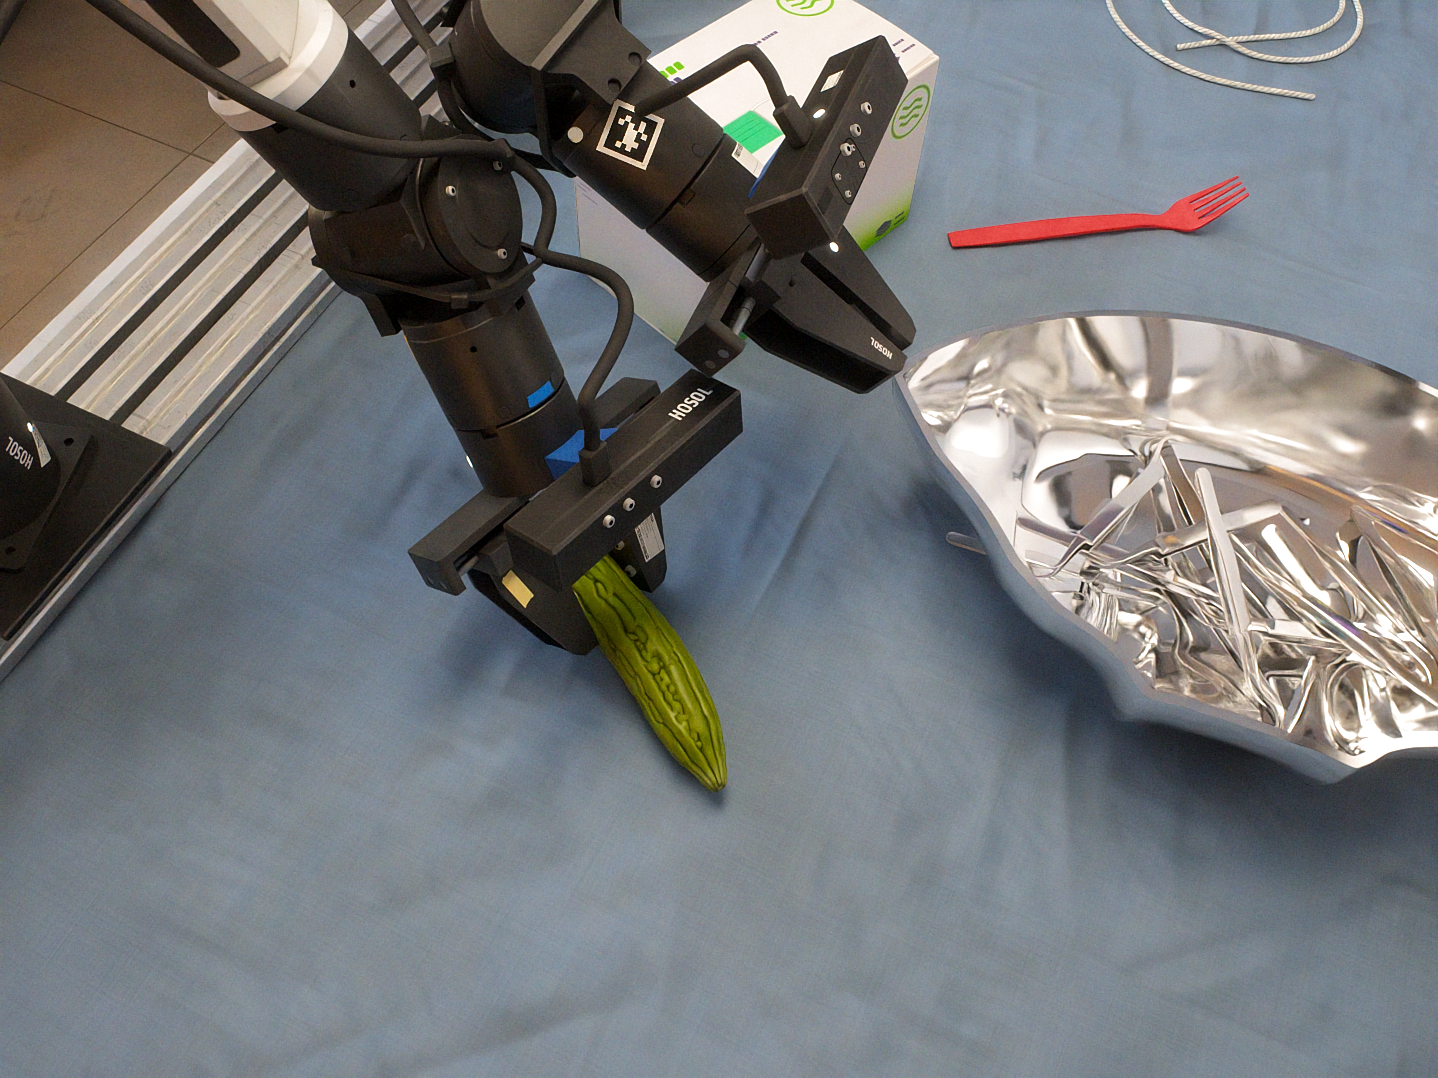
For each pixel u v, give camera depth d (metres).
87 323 0.720
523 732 0.622
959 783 0.615
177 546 0.674
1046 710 0.638
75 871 0.576
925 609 0.668
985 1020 0.554
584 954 0.564
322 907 0.571
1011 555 0.576
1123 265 0.815
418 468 0.708
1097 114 0.899
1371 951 0.575
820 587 0.674
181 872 0.578
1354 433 0.680
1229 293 0.805
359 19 2.272
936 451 0.607
